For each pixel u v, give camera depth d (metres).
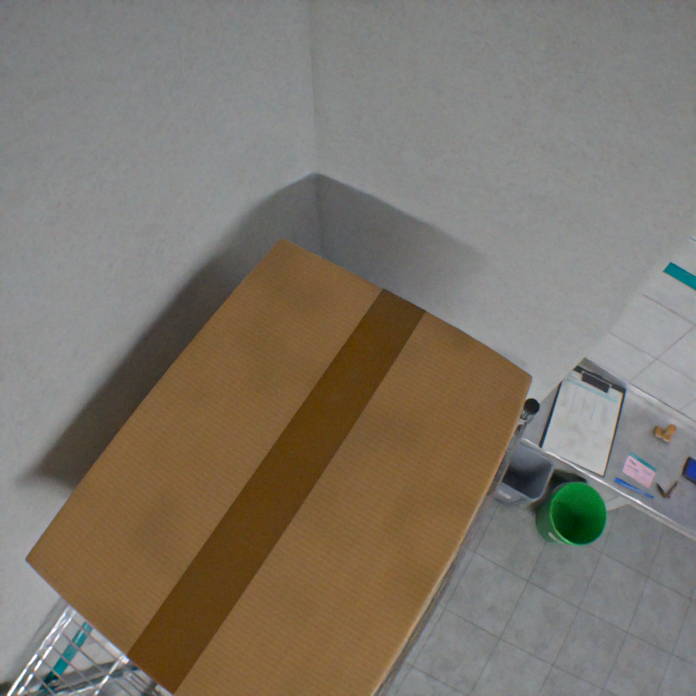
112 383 0.469
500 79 0.396
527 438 1.343
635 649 1.857
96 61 0.273
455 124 0.465
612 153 0.389
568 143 0.409
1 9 0.196
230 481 0.378
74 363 0.403
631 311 1.174
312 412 0.408
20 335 0.330
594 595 1.993
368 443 0.396
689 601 1.948
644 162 0.376
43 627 0.528
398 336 0.443
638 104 0.339
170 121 0.366
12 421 0.358
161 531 0.356
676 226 0.403
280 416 0.406
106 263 0.384
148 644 0.313
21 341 0.334
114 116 0.313
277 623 0.327
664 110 0.328
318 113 0.555
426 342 0.440
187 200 0.441
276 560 0.350
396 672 0.511
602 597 1.987
